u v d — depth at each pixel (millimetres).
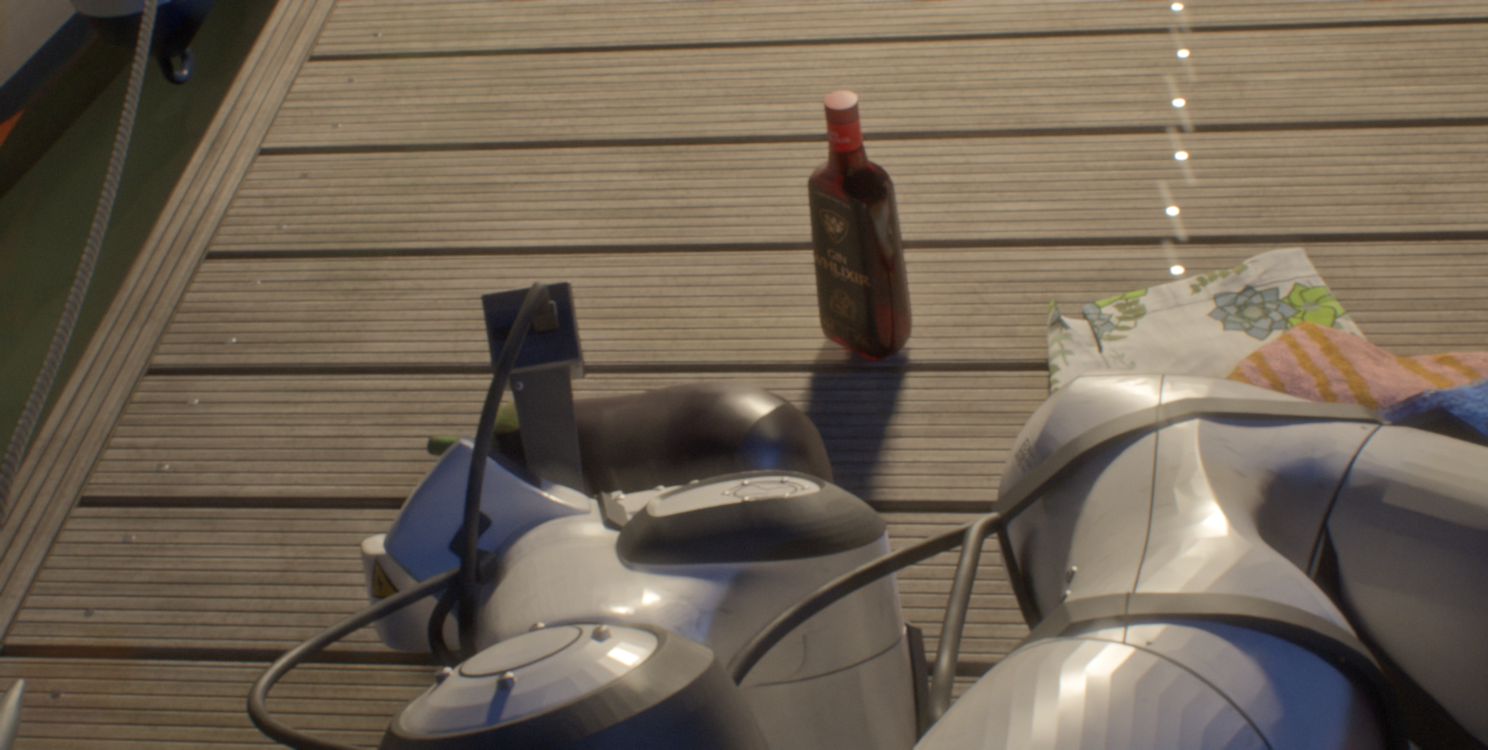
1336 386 1339
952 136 1658
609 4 1850
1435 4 1698
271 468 1471
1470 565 756
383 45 1848
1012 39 1746
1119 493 781
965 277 1527
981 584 1314
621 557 982
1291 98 1632
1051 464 818
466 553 1013
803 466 1276
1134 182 1582
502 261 1607
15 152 2840
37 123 2851
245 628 1364
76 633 1379
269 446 1488
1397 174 1551
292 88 1816
